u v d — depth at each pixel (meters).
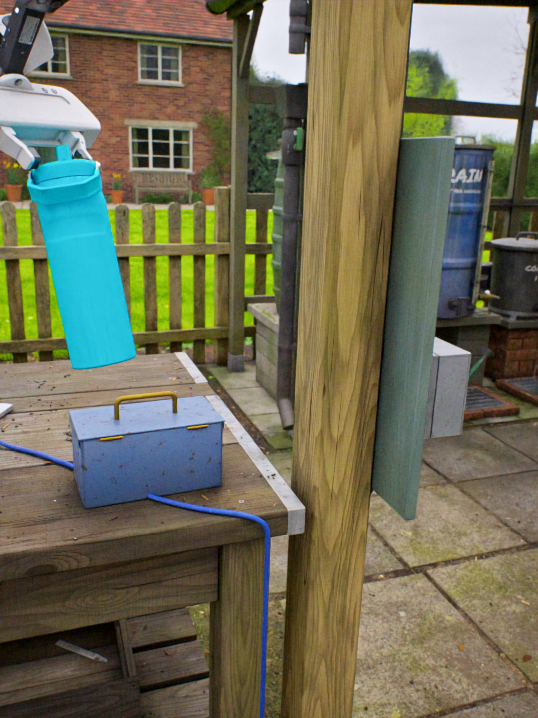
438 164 0.715
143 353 4.343
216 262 3.979
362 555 0.941
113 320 0.746
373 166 0.777
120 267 3.757
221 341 4.113
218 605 0.913
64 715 1.089
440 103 3.973
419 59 48.944
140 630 1.410
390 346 0.841
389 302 0.836
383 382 0.865
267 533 0.836
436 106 3.970
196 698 1.236
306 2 2.508
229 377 3.893
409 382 0.803
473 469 2.811
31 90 0.769
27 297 5.885
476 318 3.652
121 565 0.840
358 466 0.894
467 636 1.806
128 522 0.816
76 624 0.842
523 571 2.105
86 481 0.831
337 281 0.804
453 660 1.716
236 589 0.896
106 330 0.741
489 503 2.531
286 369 2.923
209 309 5.534
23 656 1.297
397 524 2.358
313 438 0.871
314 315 0.840
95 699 1.101
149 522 0.818
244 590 0.901
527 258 3.743
